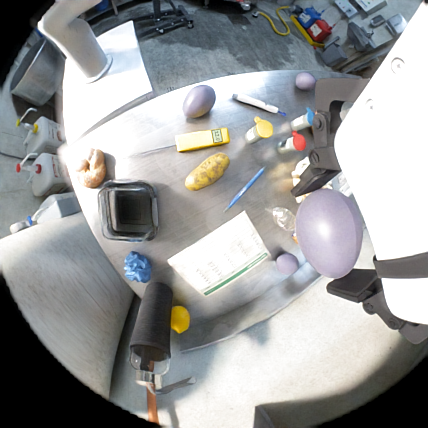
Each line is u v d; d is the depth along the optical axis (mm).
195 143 269
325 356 115
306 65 1530
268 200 343
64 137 539
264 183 338
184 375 124
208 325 284
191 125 281
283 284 354
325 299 253
